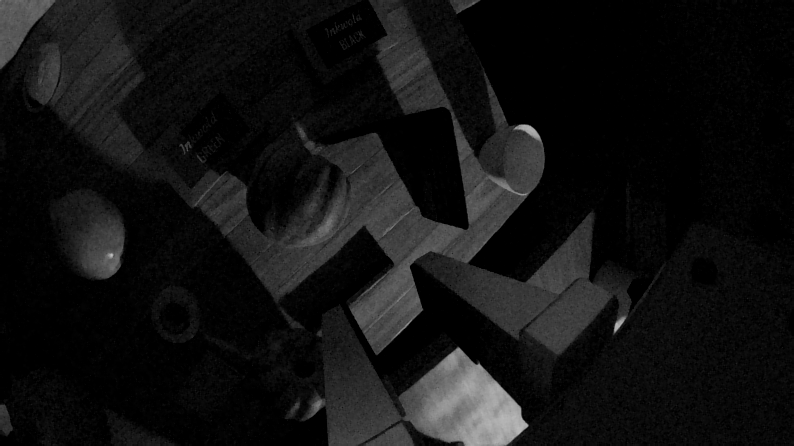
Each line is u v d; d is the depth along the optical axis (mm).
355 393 60
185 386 292
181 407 293
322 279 345
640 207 916
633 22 831
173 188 260
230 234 293
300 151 238
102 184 224
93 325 234
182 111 250
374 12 295
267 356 264
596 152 1233
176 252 271
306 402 260
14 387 158
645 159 994
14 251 168
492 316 66
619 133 1216
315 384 279
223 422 320
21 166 164
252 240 304
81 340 227
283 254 321
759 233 686
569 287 59
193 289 285
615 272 588
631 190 945
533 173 380
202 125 249
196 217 275
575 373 50
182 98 248
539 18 1196
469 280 81
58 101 180
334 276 351
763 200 620
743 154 656
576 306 54
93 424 181
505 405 554
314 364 288
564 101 1401
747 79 496
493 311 67
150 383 273
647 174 937
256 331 322
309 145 312
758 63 411
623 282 559
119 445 255
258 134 274
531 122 1480
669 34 724
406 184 368
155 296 267
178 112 249
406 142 358
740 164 689
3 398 113
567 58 1220
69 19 161
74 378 198
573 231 537
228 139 262
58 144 190
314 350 290
